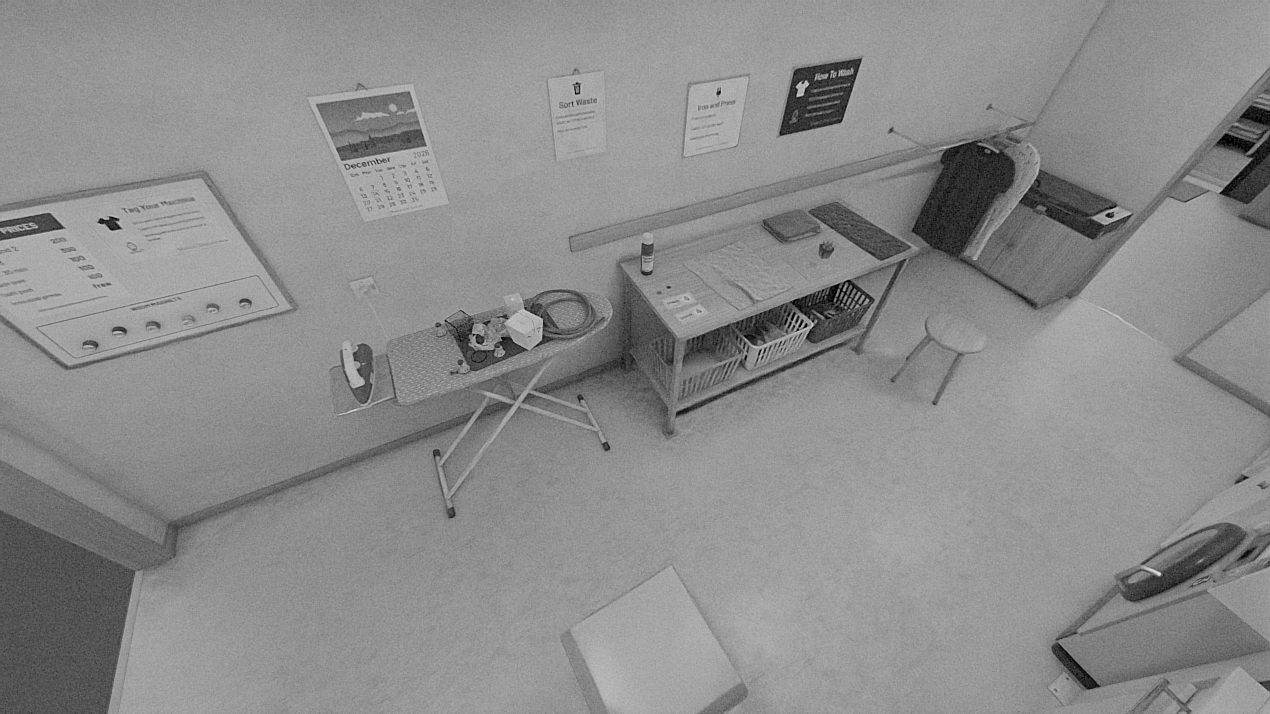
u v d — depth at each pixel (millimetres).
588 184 2016
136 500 2005
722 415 2712
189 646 1880
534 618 1978
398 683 1814
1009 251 3425
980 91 2839
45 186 1255
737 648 1920
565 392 2801
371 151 1554
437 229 1837
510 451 2520
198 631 1916
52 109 1171
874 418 2722
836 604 2041
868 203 3065
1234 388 2887
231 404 1918
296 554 2132
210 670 1828
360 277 1820
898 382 2912
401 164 1622
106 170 1290
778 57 2038
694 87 1940
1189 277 3728
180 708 1745
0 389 1510
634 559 2152
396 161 1608
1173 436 2681
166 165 1341
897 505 2359
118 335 1536
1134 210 3036
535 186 1909
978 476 2480
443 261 1939
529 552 2162
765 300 2192
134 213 1368
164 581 2042
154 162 1325
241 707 1752
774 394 2826
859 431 2658
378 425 2363
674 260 2389
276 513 2260
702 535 2234
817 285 2277
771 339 2799
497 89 1610
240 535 2184
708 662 1297
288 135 1426
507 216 1939
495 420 2654
